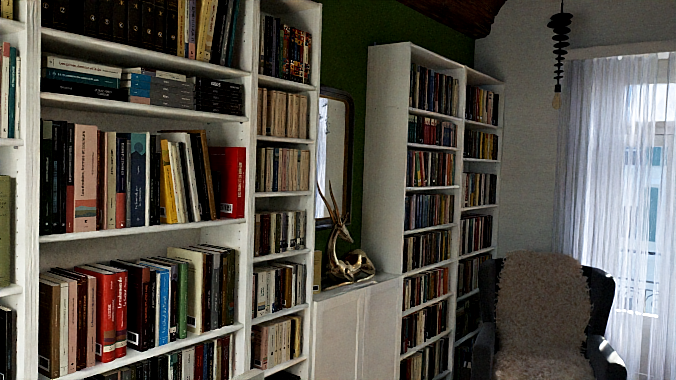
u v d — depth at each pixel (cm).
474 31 419.6
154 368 180.4
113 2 159.2
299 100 228.9
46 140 143.4
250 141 202.6
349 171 300.2
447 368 371.8
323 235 289.6
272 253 219.9
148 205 169.8
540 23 413.1
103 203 158.9
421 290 334.4
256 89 203.7
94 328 159.0
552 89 408.7
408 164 311.9
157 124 200.4
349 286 270.3
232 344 209.8
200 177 188.0
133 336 174.2
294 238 231.1
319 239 286.9
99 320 162.7
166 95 173.5
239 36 204.5
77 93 149.8
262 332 219.8
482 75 389.4
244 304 205.5
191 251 192.7
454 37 411.2
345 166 298.5
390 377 298.3
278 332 226.2
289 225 228.1
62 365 151.1
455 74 365.7
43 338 151.3
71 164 149.9
